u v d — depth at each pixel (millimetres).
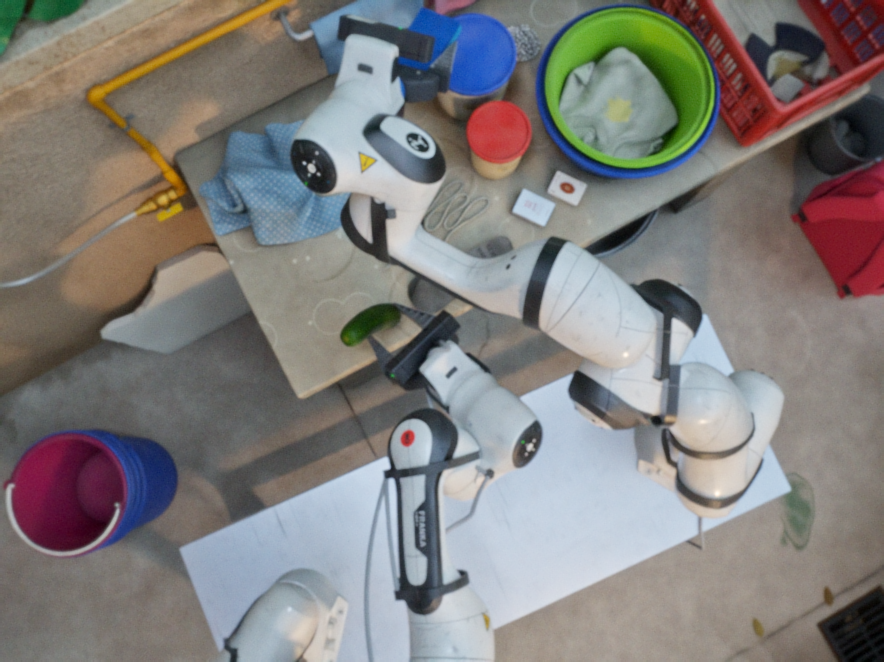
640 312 832
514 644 2000
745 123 1307
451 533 1457
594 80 1329
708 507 1095
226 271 1909
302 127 810
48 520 1770
